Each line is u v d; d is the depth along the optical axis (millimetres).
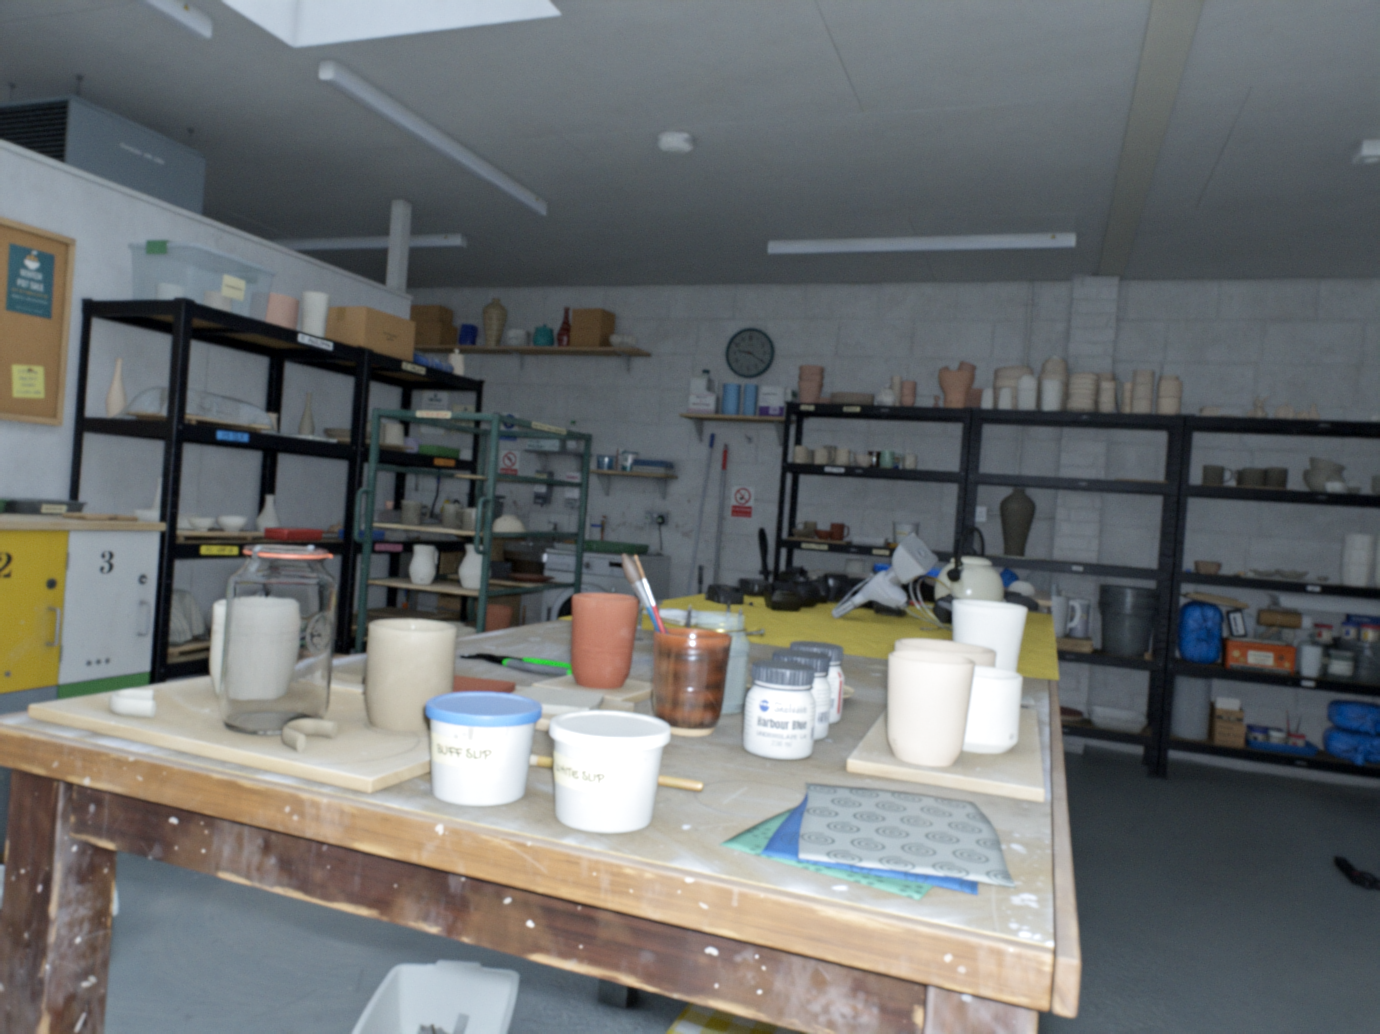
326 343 3693
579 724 741
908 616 2578
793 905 613
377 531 4108
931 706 924
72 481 3234
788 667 978
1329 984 2617
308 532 3733
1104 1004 2408
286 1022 2056
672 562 6192
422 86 3455
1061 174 3834
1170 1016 2372
